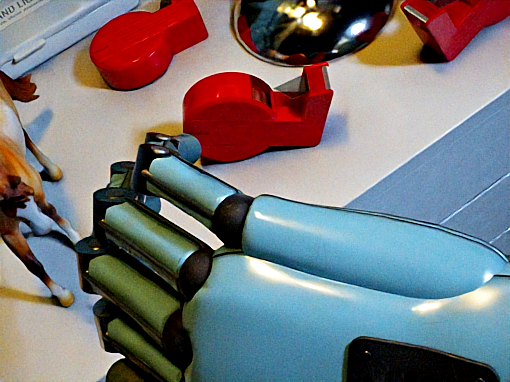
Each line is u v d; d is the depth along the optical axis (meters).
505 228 0.671
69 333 0.488
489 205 0.617
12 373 0.483
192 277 0.215
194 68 0.599
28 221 0.393
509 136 0.553
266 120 0.493
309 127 0.501
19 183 0.367
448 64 0.527
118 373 0.276
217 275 0.211
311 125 0.500
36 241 0.541
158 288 0.242
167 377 0.245
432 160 0.513
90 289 0.273
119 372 0.276
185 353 0.223
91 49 0.603
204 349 0.217
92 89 0.619
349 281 0.199
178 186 0.229
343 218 0.201
